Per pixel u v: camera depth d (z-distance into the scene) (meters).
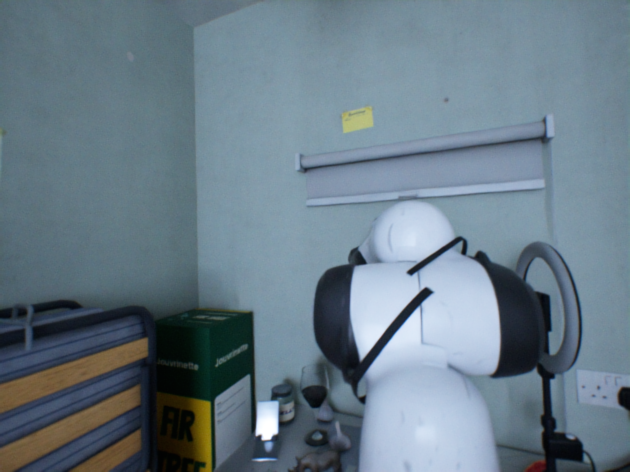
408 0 1.038
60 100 0.932
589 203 0.838
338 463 0.794
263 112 1.260
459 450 0.216
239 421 1.136
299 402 1.173
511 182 0.888
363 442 0.260
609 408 0.814
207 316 1.176
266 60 1.259
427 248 0.352
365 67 1.093
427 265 0.325
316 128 1.165
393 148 0.992
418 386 0.241
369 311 0.297
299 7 1.203
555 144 0.870
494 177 0.912
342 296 0.309
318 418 1.038
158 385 1.081
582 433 0.835
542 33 0.887
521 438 0.890
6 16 0.827
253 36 1.287
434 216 0.362
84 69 0.995
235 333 1.135
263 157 1.257
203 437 1.010
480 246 0.940
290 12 1.218
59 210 0.917
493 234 0.927
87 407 0.657
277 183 1.228
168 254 1.249
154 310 1.183
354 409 1.088
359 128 1.097
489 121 0.936
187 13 1.328
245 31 1.303
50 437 0.583
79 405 0.644
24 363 0.567
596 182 0.833
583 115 0.846
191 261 1.353
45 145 0.893
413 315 0.286
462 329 0.277
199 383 1.019
